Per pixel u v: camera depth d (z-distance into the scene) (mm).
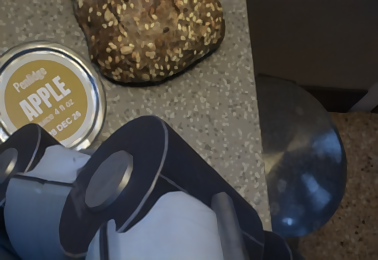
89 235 70
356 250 1630
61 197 80
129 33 547
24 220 86
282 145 1204
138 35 547
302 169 1202
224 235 67
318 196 1205
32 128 98
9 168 95
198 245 64
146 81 561
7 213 90
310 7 1344
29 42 500
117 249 66
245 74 600
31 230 85
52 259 83
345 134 1727
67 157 90
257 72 1542
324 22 1393
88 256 68
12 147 99
